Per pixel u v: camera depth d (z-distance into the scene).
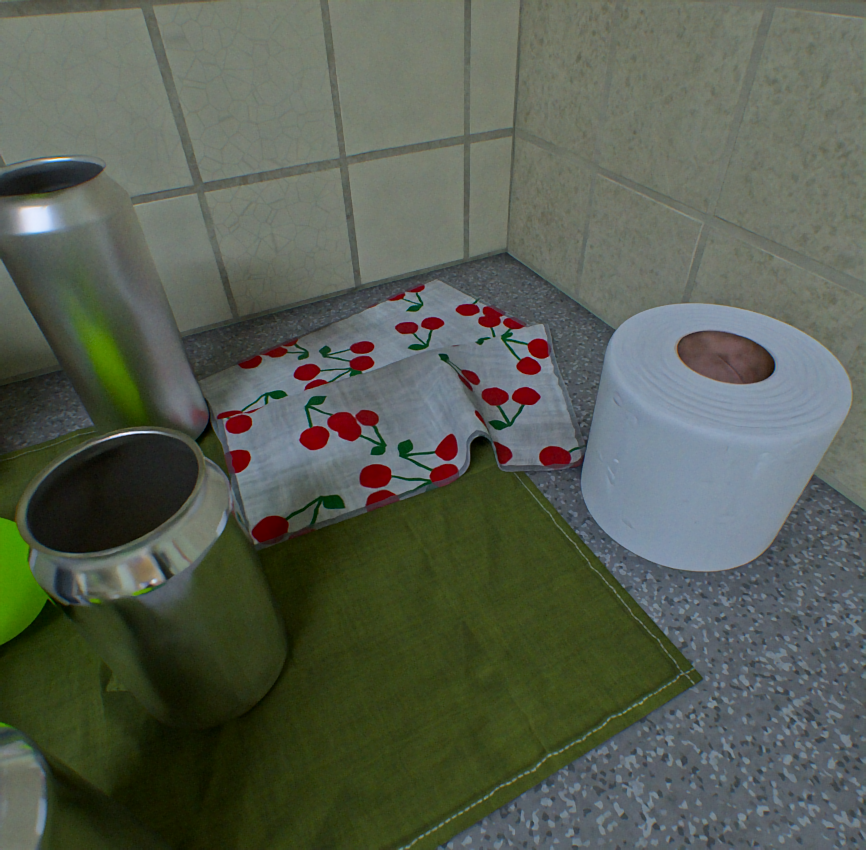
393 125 0.454
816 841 0.214
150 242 0.424
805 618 0.280
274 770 0.235
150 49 0.358
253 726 0.248
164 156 0.395
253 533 0.323
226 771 0.235
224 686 0.224
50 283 0.277
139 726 0.248
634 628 0.278
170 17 0.353
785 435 0.238
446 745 0.241
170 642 0.194
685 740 0.241
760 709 0.249
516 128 0.502
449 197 0.515
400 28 0.416
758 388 0.261
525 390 0.414
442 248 0.544
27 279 0.277
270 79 0.397
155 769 0.236
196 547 0.183
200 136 0.398
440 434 0.376
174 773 0.234
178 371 0.343
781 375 0.268
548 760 0.235
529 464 0.359
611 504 0.306
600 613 0.284
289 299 0.503
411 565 0.307
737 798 0.225
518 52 0.466
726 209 0.346
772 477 0.253
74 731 0.247
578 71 0.415
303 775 0.233
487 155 0.508
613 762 0.235
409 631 0.279
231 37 0.373
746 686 0.257
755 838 0.215
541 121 0.469
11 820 0.125
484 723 0.247
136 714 0.252
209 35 0.367
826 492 0.339
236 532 0.203
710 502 0.266
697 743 0.240
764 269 0.337
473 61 0.453
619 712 0.249
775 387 0.262
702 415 0.249
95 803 0.157
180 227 0.427
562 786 0.229
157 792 0.229
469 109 0.476
